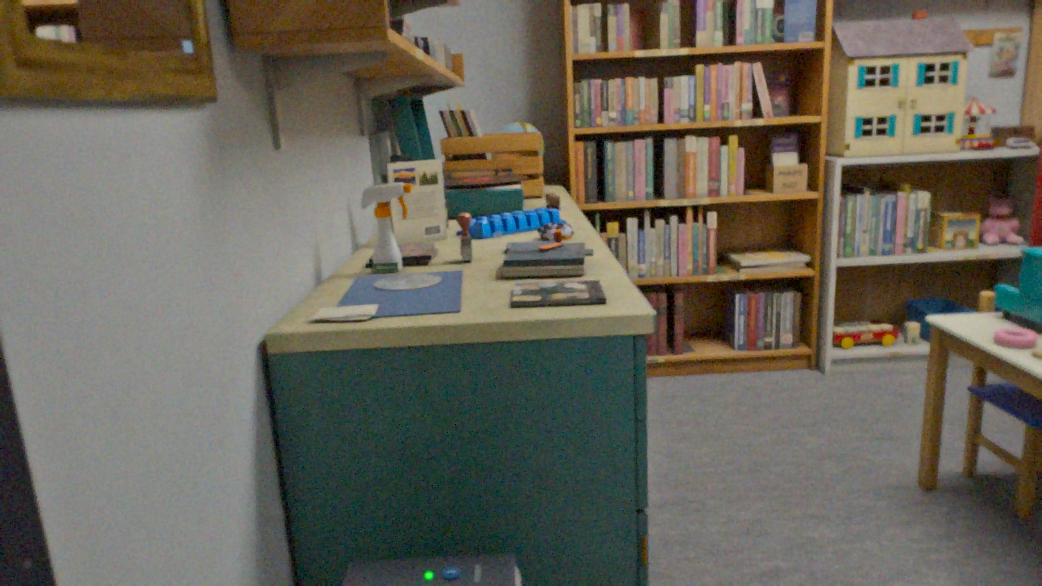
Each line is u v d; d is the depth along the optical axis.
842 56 2.739
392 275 1.372
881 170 3.091
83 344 0.631
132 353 0.709
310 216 1.354
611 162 2.822
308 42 0.981
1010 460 1.922
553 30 2.956
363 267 1.476
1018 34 2.965
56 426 0.588
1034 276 1.768
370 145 1.951
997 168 3.097
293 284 1.230
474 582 0.944
